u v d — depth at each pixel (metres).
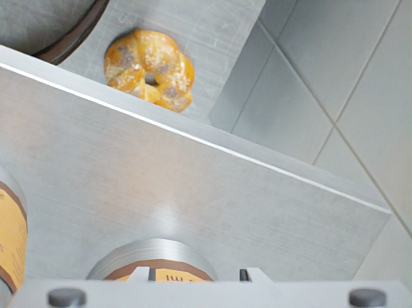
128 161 0.403
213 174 0.412
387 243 0.626
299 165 0.436
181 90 0.823
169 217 0.418
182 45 0.833
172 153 0.405
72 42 0.764
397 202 0.633
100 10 0.744
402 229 0.614
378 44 0.753
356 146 0.726
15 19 0.797
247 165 0.413
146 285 0.137
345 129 0.757
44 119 0.388
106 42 0.820
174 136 0.401
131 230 0.418
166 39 0.811
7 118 0.385
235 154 0.410
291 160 0.437
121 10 0.809
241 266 0.436
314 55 0.882
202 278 0.400
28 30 0.803
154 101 0.824
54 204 0.406
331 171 0.754
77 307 0.124
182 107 0.834
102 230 0.416
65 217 0.410
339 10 0.861
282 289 0.135
